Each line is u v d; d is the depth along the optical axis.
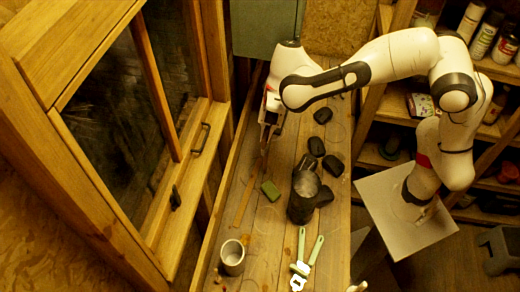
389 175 1.300
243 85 1.415
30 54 0.252
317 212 1.140
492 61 1.187
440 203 1.226
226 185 1.122
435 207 1.204
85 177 0.359
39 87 0.269
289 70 0.874
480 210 1.988
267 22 0.907
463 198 1.895
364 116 1.480
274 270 1.007
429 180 1.013
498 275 1.810
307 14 1.557
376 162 1.737
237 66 1.341
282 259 1.030
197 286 0.898
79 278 0.454
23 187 0.328
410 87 1.575
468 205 2.010
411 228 1.156
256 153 1.291
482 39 1.116
